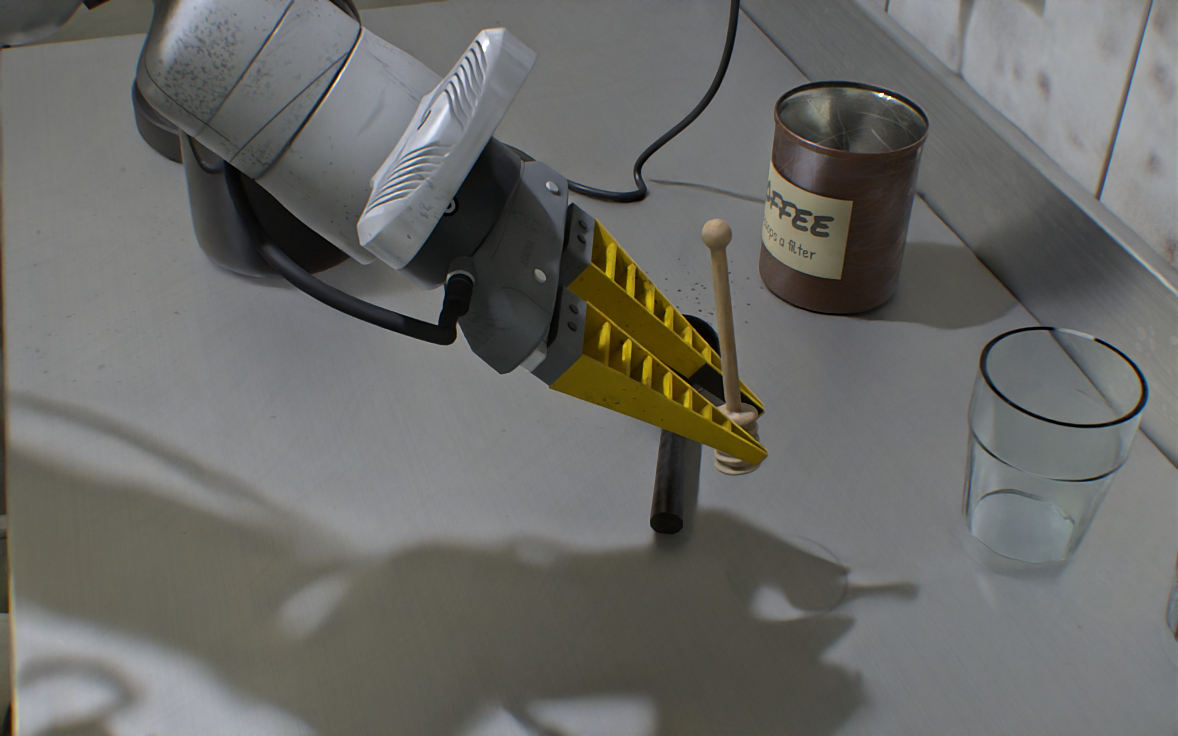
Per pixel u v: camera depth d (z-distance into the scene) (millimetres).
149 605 656
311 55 523
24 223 902
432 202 500
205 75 515
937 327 840
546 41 1123
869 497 725
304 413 765
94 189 936
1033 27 836
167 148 962
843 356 816
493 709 615
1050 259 830
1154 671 640
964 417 776
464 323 556
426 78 549
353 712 612
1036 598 673
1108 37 773
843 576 682
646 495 722
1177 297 730
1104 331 792
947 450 755
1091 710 622
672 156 988
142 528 694
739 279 874
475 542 693
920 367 810
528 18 1155
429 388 784
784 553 693
